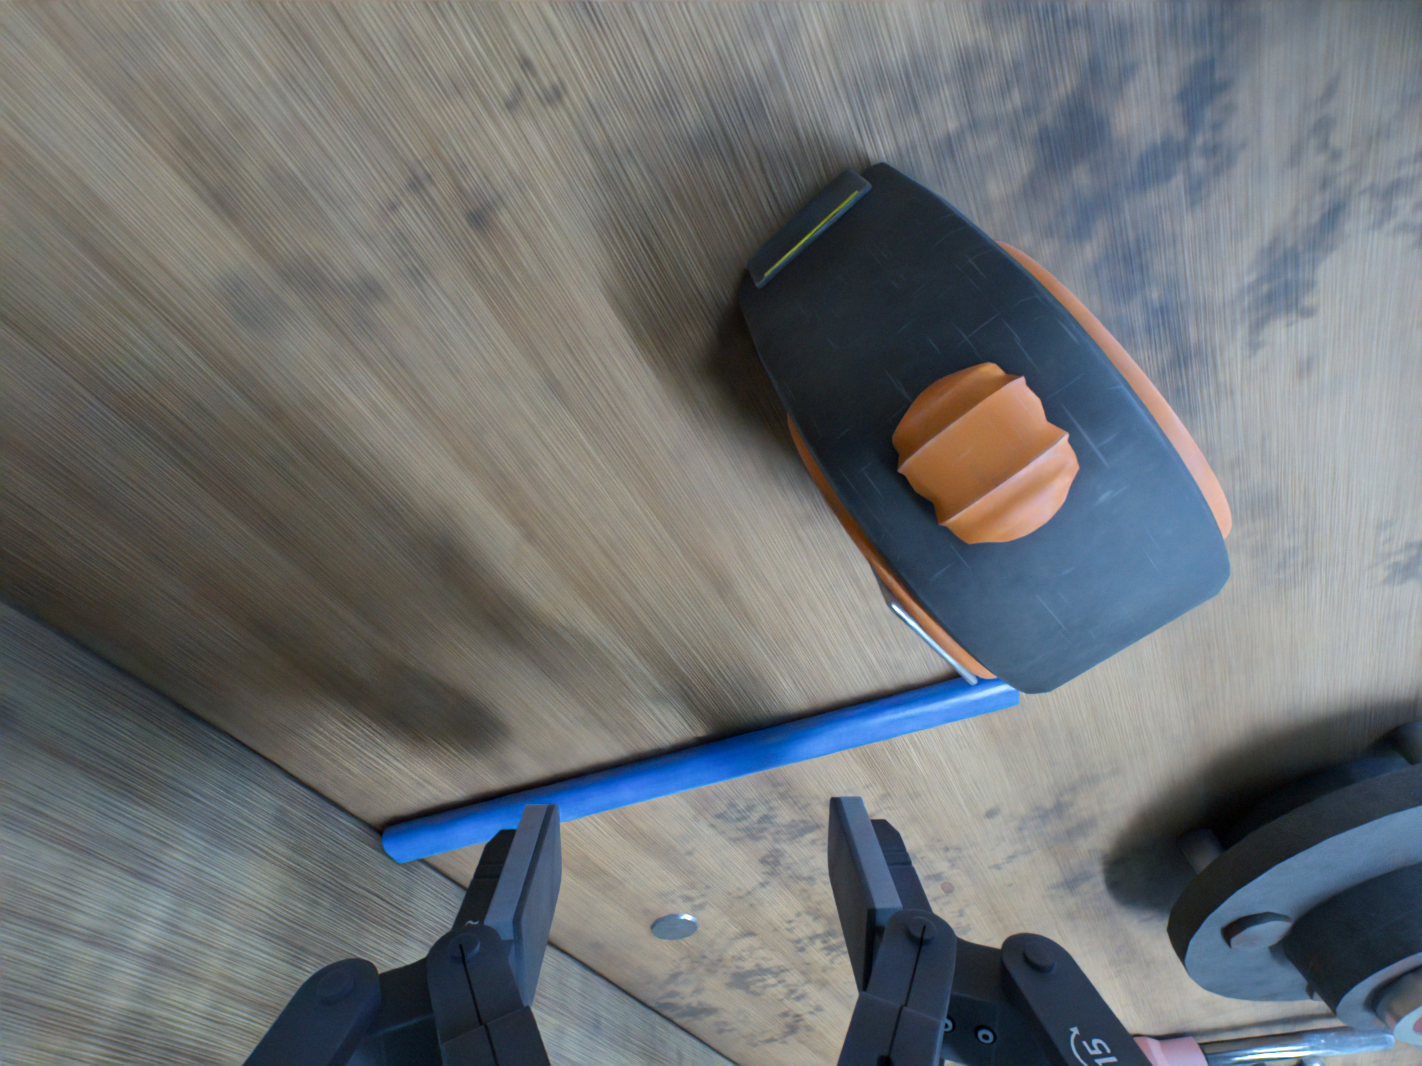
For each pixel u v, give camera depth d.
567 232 0.118
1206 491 0.085
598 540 0.155
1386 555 0.184
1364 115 0.121
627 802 0.197
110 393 0.126
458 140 0.109
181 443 0.132
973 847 0.246
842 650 0.183
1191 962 0.246
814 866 0.242
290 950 0.167
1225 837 0.261
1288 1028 0.385
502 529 0.151
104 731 0.151
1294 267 0.136
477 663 0.172
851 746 0.194
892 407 0.083
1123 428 0.075
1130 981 0.329
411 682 0.173
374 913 0.191
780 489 0.152
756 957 0.277
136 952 0.140
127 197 0.109
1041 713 0.207
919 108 0.113
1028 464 0.074
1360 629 0.200
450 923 0.213
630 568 0.160
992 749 0.214
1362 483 0.169
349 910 0.185
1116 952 0.309
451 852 0.215
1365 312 0.143
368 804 0.198
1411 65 0.118
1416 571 0.188
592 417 0.138
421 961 0.127
